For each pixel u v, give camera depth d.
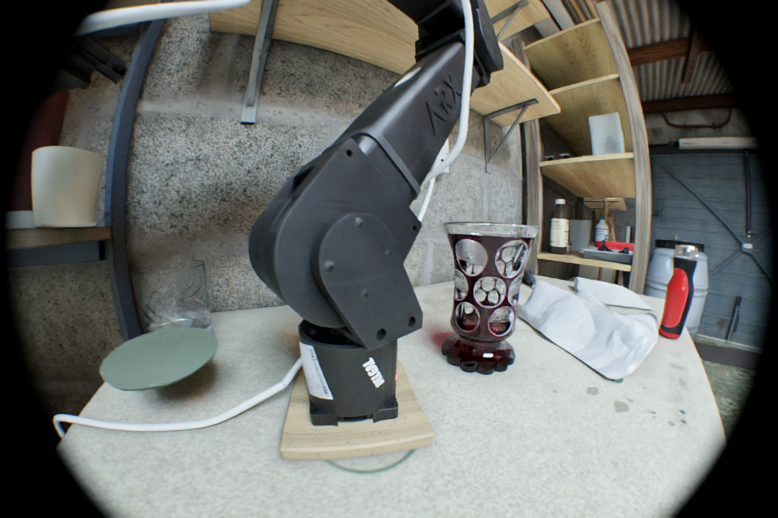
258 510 0.058
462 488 0.078
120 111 0.155
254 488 0.069
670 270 0.964
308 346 0.108
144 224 0.220
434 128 0.128
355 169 0.088
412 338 0.255
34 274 0.103
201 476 0.064
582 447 0.083
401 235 0.110
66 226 0.083
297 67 0.304
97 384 0.167
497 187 0.627
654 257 1.132
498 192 0.632
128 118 0.159
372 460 0.098
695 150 0.985
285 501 0.066
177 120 0.222
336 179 0.082
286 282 0.073
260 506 0.060
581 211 1.035
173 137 0.225
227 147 0.274
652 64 0.783
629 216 1.773
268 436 0.105
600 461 0.069
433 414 0.136
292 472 0.084
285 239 0.072
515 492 0.069
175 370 0.084
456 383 0.170
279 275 0.071
